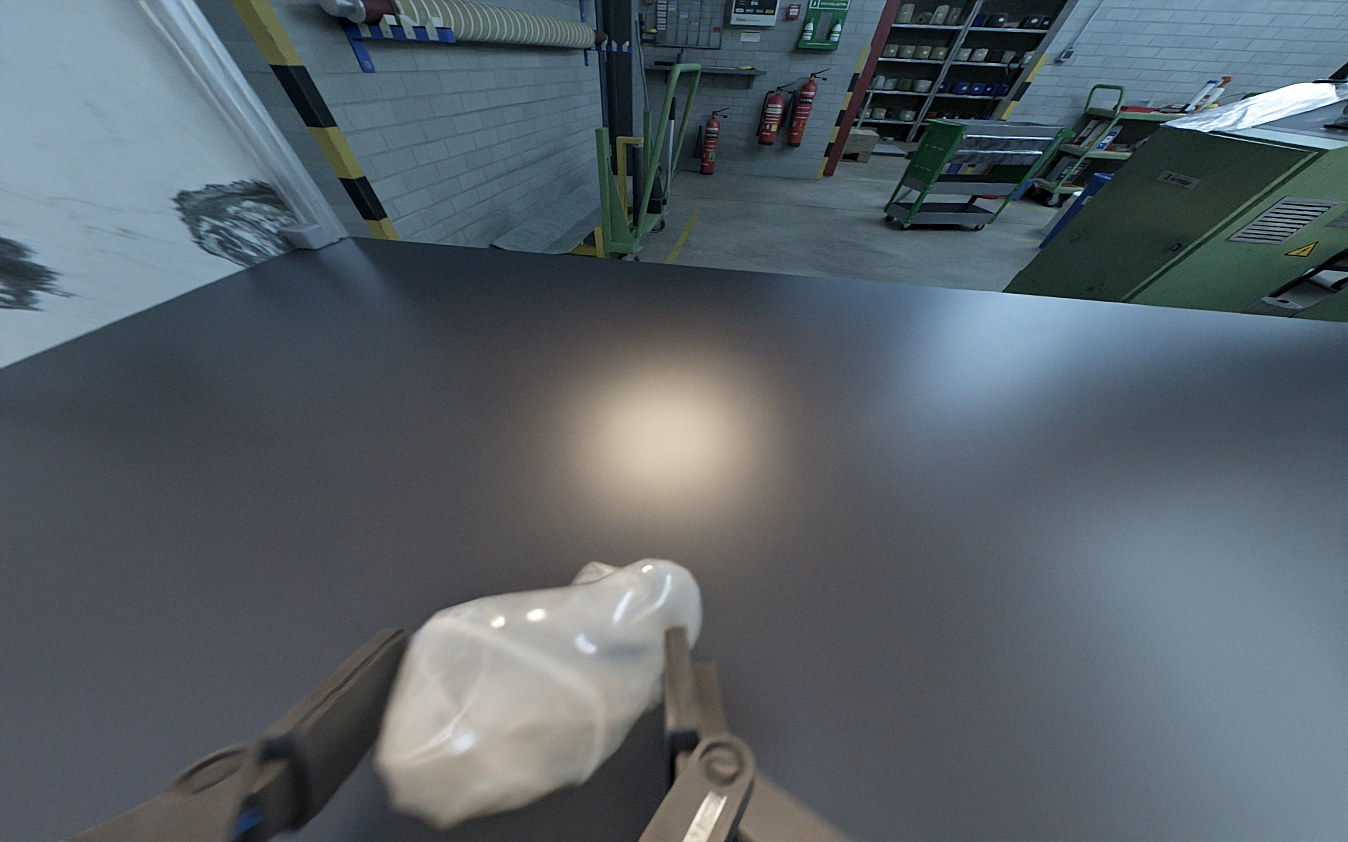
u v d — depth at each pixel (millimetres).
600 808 133
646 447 255
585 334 355
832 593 190
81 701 149
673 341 351
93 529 200
